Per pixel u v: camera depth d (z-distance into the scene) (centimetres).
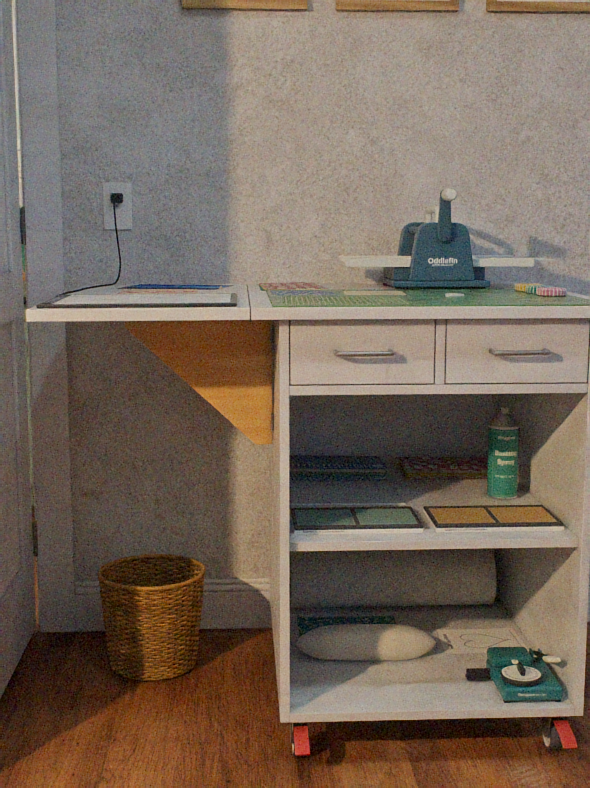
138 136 268.8
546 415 232.3
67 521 281.3
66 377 275.4
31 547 280.5
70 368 277.0
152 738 227.3
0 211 252.5
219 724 233.7
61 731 230.4
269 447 272.2
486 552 269.8
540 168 274.9
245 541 286.4
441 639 249.0
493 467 239.9
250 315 207.4
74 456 280.6
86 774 212.6
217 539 285.9
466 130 272.5
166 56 266.2
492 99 271.6
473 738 227.2
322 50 267.8
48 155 266.7
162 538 285.2
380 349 201.3
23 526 270.4
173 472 282.6
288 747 223.4
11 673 255.0
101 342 276.4
